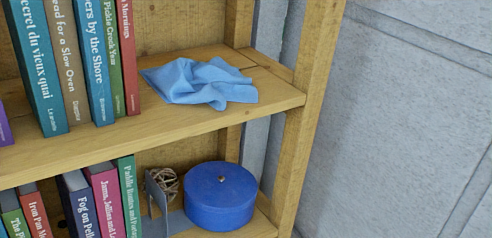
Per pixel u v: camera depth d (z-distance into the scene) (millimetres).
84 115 493
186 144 856
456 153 554
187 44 723
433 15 533
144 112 531
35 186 494
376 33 632
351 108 721
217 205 724
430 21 539
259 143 988
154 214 793
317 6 531
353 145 738
